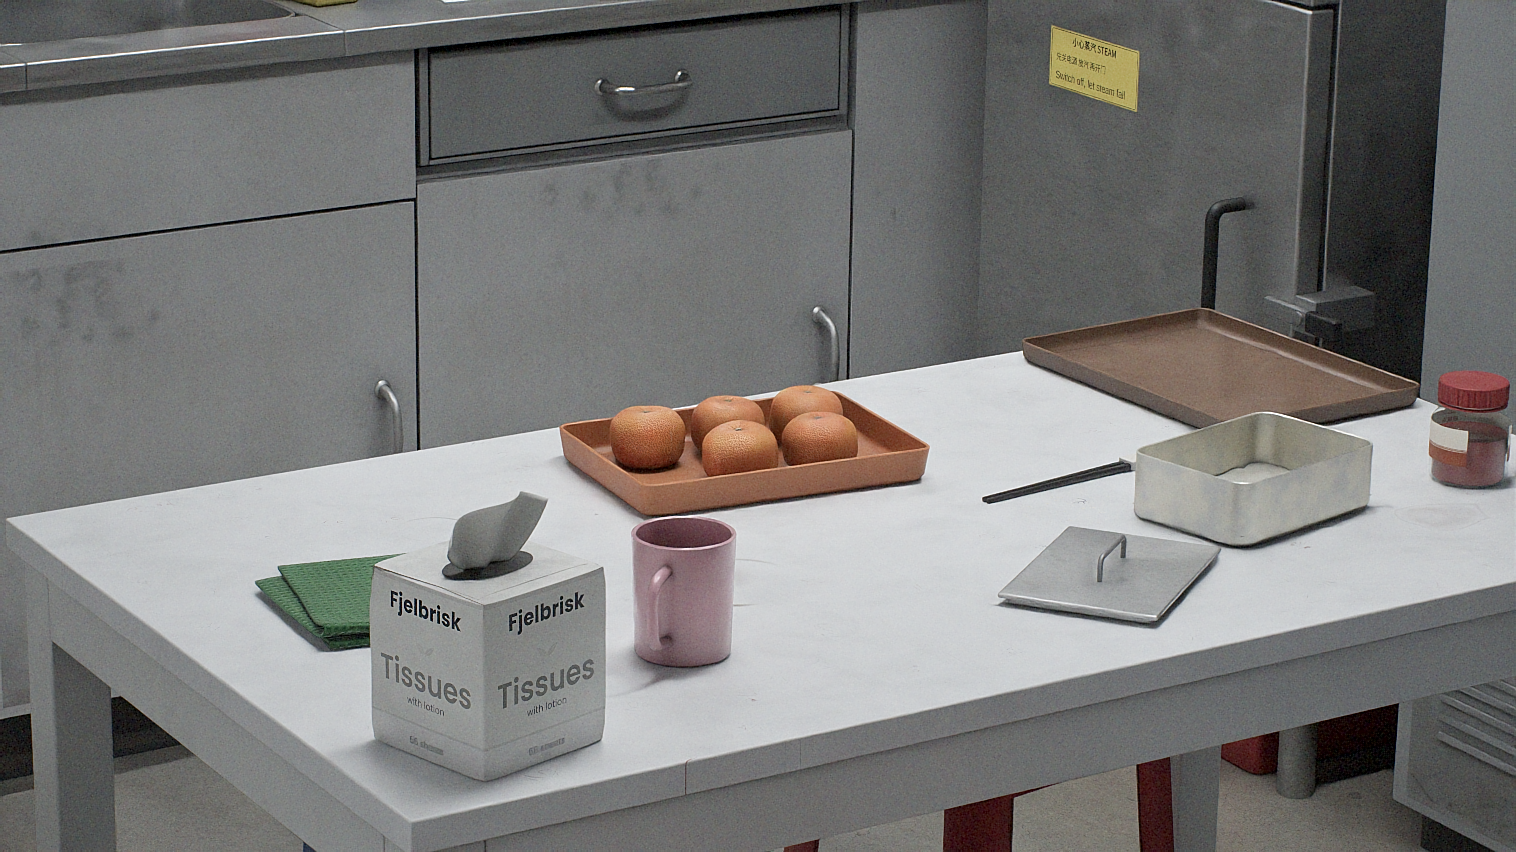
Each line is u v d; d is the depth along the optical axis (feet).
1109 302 14.969
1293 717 9.564
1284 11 13.825
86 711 10.138
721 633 9.136
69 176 14.120
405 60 14.723
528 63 15.009
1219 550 9.902
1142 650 9.284
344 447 15.020
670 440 10.473
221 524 10.064
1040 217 15.276
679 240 15.588
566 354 15.446
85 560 9.781
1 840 14.253
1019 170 15.351
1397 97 14.017
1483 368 13.522
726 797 8.701
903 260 16.202
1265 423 10.541
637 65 15.272
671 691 8.979
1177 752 9.390
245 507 10.198
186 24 15.637
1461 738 13.906
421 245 14.968
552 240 15.274
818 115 15.795
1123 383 11.202
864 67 15.845
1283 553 9.975
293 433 14.886
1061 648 9.288
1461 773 13.934
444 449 10.700
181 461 14.663
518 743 8.480
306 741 8.653
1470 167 13.430
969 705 8.963
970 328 16.481
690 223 15.595
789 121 15.794
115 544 9.901
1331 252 14.043
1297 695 9.552
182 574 9.693
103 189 14.205
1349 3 13.782
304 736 8.680
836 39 15.737
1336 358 11.495
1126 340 11.795
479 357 15.236
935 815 14.610
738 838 8.749
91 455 14.458
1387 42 13.923
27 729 14.791
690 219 15.590
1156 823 11.713
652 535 9.226
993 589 9.679
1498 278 13.391
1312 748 14.773
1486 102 13.314
